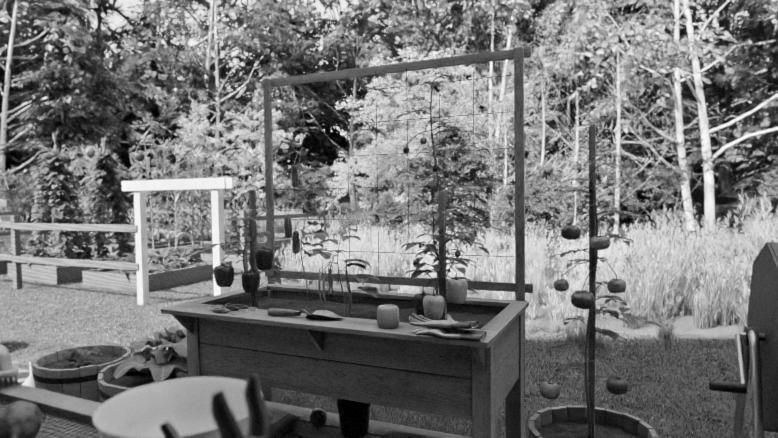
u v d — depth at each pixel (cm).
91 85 1578.0
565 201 1098.6
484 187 1172.5
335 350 199.3
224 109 2105.3
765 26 1827.6
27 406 87.9
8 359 110.5
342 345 197.9
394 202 1255.2
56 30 1437.4
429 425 283.8
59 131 1646.4
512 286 228.6
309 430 237.0
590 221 191.1
